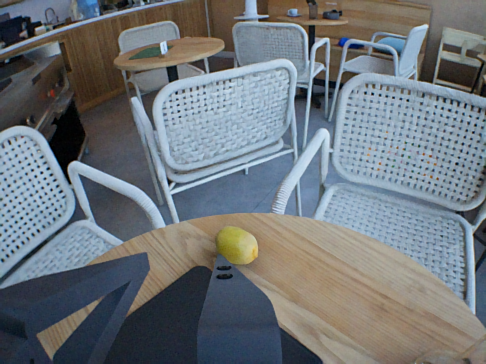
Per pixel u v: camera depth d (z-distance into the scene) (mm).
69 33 2433
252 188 1689
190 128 914
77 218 1573
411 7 2298
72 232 861
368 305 311
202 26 3880
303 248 387
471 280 611
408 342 269
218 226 429
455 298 299
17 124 1093
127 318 312
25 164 721
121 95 3181
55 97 1619
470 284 604
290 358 269
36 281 86
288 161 1880
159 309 322
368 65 2104
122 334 296
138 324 306
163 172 982
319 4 2806
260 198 1617
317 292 332
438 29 2366
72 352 93
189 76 1994
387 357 260
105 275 106
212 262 378
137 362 270
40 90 1393
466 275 632
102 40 2770
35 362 66
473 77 2394
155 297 335
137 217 1555
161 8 3216
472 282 607
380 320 294
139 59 1345
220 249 354
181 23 3560
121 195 1716
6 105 949
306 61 1681
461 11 2132
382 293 321
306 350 274
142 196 639
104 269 108
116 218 1557
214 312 73
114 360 271
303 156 697
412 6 2278
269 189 1672
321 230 409
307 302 323
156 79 2081
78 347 95
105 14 2744
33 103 1286
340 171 914
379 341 275
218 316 71
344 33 2842
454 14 2189
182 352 280
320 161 926
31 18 3961
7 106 957
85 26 2539
